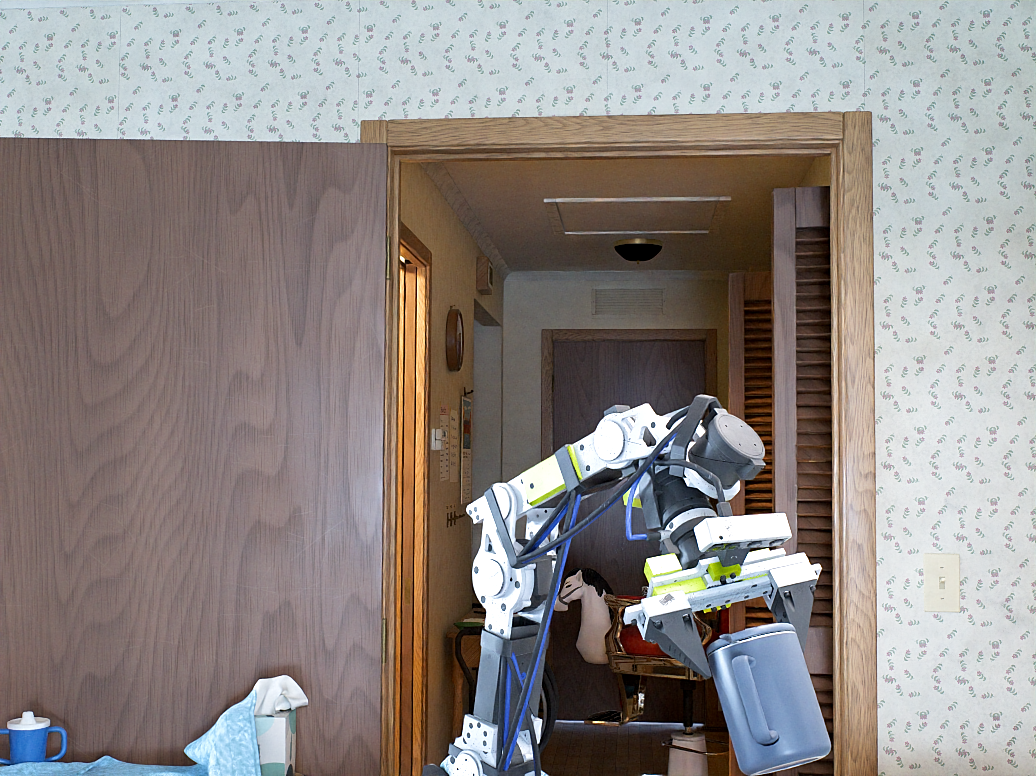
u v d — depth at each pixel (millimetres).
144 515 2590
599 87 2696
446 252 4902
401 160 2773
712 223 5493
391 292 2741
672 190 4907
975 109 2623
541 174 4647
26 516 2580
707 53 2679
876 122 2639
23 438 2587
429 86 2729
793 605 1251
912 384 2605
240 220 2631
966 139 2621
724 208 5166
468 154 2751
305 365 2621
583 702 6927
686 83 2679
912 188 2626
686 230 5720
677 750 5039
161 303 2614
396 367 2742
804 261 2889
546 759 6076
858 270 2613
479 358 6978
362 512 2611
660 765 5968
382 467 2618
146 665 2575
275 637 2590
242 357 2616
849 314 2610
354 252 2638
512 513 1469
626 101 2689
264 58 2765
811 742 1156
